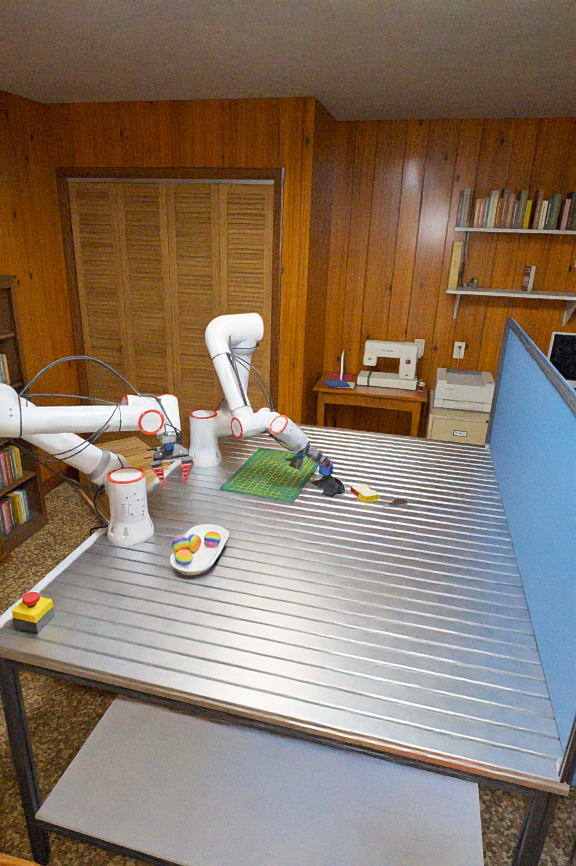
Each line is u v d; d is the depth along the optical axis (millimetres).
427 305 3911
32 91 3068
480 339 3898
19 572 2969
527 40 2018
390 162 3663
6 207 3191
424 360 4047
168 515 1924
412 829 1530
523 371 1984
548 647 1272
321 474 2274
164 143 3277
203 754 1729
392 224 3789
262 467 2318
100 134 3356
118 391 3962
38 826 1552
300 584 1576
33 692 2222
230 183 3274
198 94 3024
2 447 3153
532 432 1715
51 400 3791
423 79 2587
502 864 1667
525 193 3301
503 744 1103
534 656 1334
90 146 3396
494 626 1431
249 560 1688
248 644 1345
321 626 1413
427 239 3765
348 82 2680
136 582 1564
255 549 1739
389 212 3768
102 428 1599
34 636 1353
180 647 1330
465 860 1459
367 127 3628
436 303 3891
